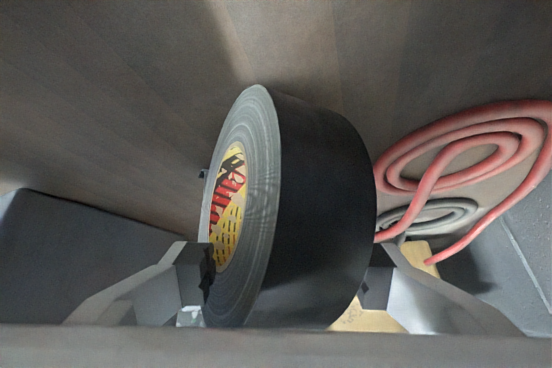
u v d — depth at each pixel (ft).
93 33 0.314
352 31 0.328
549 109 0.446
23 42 0.321
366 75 0.393
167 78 0.379
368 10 0.306
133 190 0.709
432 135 0.493
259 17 0.307
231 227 0.458
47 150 0.523
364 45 0.347
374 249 0.287
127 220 0.883
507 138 0.520
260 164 0.264
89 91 0.393
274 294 0.224
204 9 0.295
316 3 0.296
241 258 0.269
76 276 0.698
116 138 0.500
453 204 0.865
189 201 0.798
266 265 0.212
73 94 0.397
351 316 1.258
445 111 0.477
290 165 0.224
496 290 1.274
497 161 0.607
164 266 0.264
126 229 0.869
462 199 0.875
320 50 0.350
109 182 0.660
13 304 0.575
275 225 0.209
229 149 0.398
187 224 1.001
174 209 0.852
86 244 0.741
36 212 0.654
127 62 0.352
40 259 0.637
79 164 0.576
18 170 0.586
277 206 0.212
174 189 0.716
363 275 0.260
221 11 0.298
